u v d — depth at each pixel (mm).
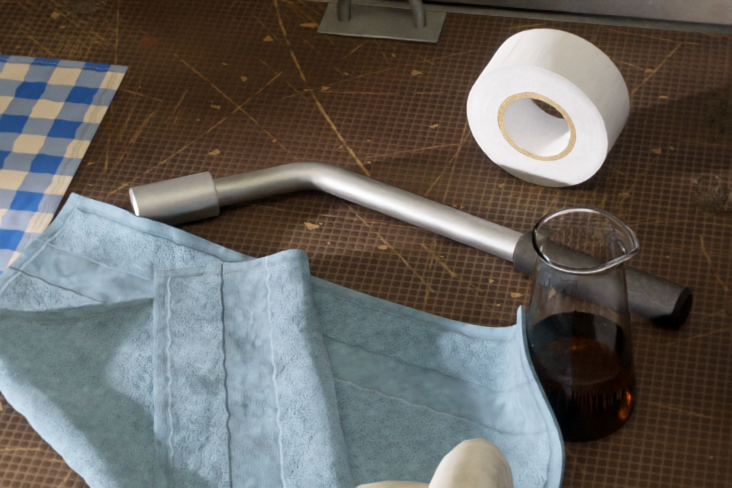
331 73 1152
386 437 926
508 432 923
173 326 986
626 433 923
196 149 1105
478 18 1186
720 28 1167
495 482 591
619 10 1171
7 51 1188
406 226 1045
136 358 973
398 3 1206
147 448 925
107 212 1049
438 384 950
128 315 997
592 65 1021
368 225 1047
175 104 1138
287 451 915
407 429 929
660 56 1147
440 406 939
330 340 978
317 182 1056
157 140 1113
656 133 1092
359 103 1129
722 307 984
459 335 974
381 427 931
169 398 948
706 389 942
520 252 997
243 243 1042
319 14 1199
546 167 1053
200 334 981
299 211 1059
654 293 964
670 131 1093
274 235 1045
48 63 1173
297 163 1060
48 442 933
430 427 929
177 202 1040
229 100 1138
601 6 1172
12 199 1078
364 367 962
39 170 1096
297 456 911
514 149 1055
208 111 1131
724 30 1165
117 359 973
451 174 1075
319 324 977
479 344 968
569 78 1009
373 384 953
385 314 990
